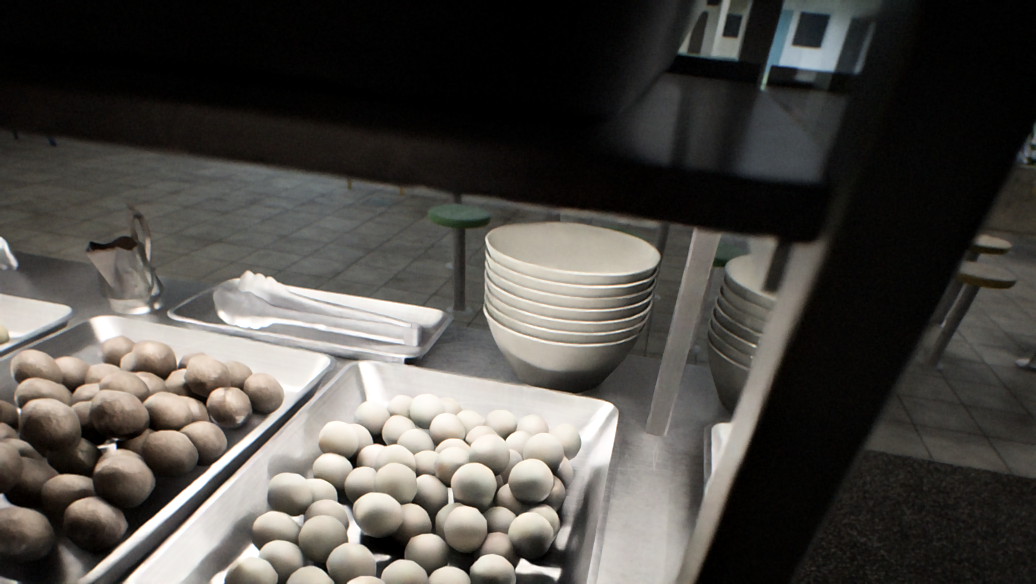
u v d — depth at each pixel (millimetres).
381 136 114
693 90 244
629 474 501
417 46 126
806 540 146
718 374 2786
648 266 580
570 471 453
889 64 90
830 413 124
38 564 369
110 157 5009
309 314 667
